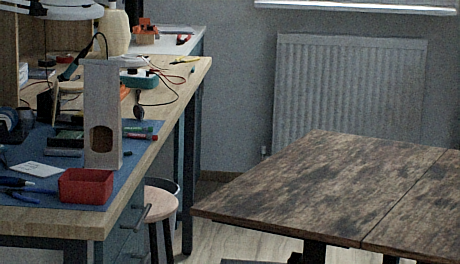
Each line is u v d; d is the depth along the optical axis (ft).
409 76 13.924
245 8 14.273
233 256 12.084
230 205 5.959
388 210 5.968
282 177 6.553
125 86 9.760
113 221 6.179
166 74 10.469
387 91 14.016
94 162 6.999
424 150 7.333
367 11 13.620
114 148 6.960
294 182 6.454
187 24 13.576
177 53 11.722
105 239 6.275
